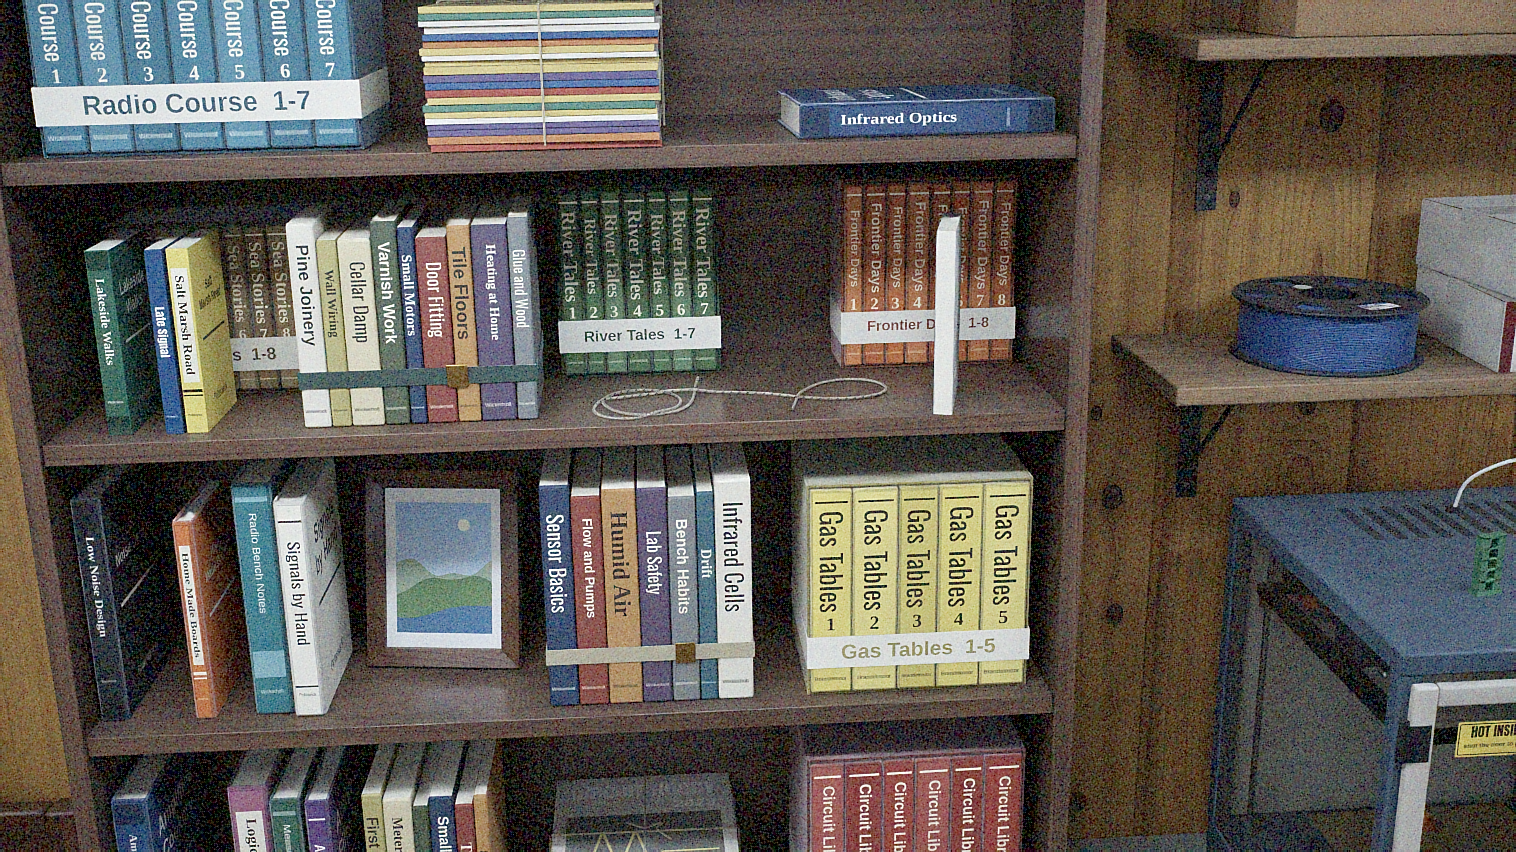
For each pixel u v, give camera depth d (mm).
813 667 1597
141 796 1611
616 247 1623
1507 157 1796
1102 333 1824
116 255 1462
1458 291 1698
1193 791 2005
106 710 1574
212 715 1580
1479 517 1700
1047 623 1615
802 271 1741
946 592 1584
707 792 1859
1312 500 1761
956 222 1504
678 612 1574
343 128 1424
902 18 1671
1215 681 1962
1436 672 1384
